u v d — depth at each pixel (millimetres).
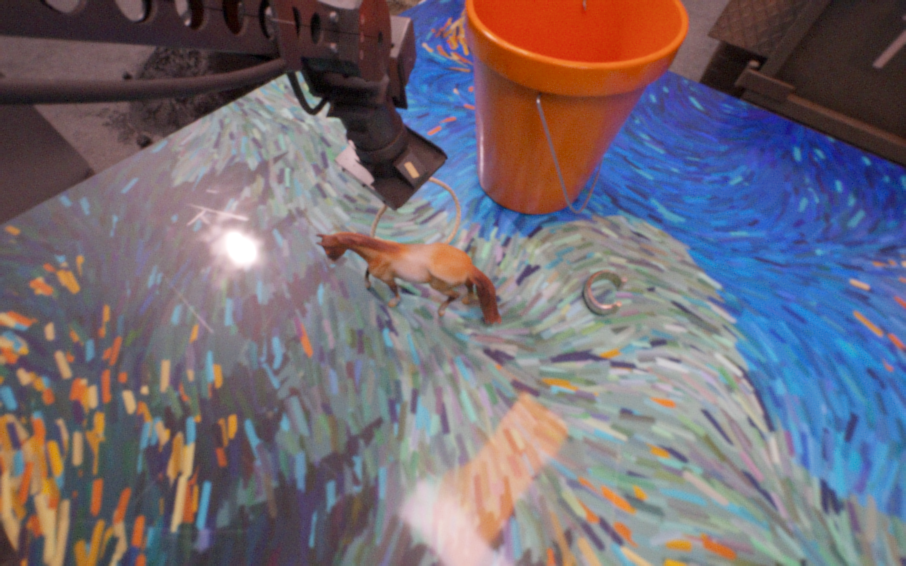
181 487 455
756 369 533
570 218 666
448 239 630
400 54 381
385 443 481
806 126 1032
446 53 918
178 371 525
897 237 651
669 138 772
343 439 483
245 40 195
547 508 447
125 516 440
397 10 2476
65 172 1635
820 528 440
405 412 501
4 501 447
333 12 269
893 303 587
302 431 488
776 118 807
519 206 651
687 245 639
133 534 432
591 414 501
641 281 603
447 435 487
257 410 500
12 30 108
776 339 556
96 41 130
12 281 594
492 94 507
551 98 460
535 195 618
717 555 426
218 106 1914
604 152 576
